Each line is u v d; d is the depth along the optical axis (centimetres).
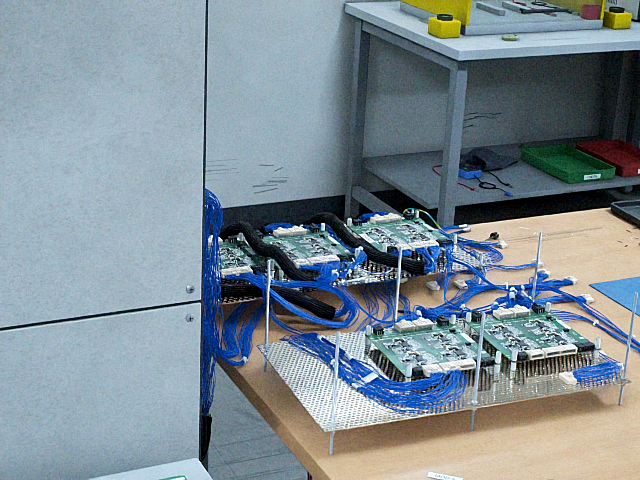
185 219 137.8
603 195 497.3
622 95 491.1
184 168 135.5
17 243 130.3
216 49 410.3
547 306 176.3
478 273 194.1
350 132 437.4
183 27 129.8
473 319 172.6
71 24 124.6
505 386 157.4
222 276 182.3
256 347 172.7
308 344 166.1
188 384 145.5
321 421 147.0
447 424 155.1
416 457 147.3
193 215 138.0
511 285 196.5
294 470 293.5
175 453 148.1
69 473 142.8
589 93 483.7
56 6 123.3
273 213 441.1
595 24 401.0
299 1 417.1
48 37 124.1
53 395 138.4
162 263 138.4
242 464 294.8
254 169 432.0
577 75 478.1
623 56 484.5
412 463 146.0
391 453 147.9
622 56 474.1
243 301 185.8
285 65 423.2
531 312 176.1
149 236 136.6
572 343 167.1
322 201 448.2
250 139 427.3
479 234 219.0
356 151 437.9
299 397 152.1
